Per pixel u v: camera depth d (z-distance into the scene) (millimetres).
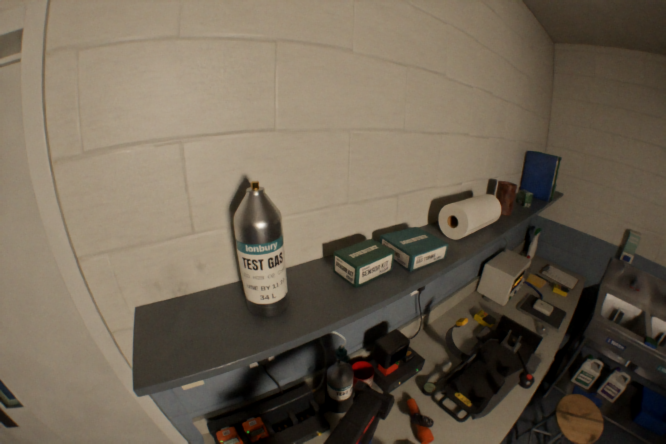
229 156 513
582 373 1286
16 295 360
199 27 386
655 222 1054
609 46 1064
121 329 461
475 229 851
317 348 863
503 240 1637
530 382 814
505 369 873
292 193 626
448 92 835
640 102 1002
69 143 314
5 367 320
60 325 460
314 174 644
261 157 554
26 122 239
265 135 543
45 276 418
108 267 418
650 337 841
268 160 565
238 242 446
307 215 670
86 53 280
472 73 886
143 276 470
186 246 513
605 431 958
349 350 977
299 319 502
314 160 631
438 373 979
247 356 402
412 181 862
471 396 814
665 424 560
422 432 694
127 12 295
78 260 375
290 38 494
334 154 658
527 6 1064
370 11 570
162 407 569
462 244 829
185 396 609
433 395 877
